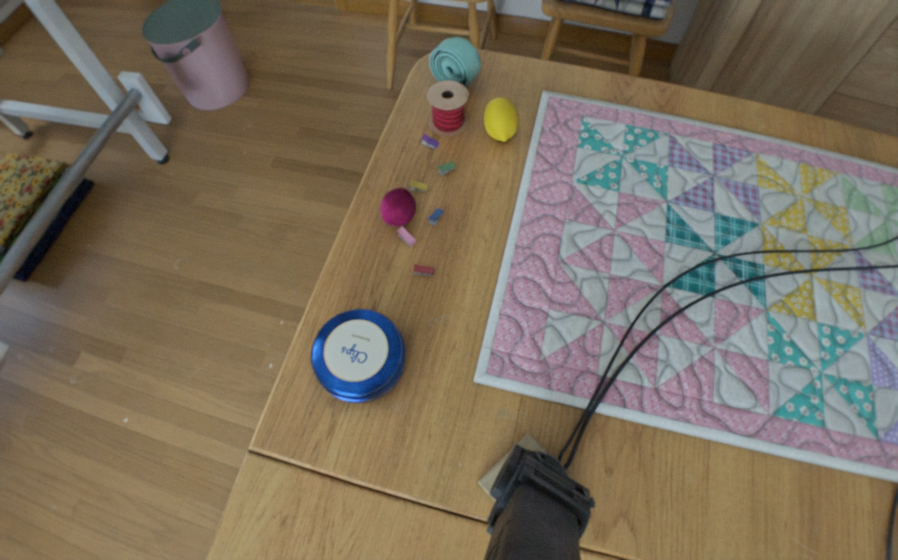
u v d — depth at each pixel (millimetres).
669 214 633
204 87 1716
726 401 517
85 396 1305
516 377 537
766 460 491
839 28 1194
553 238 619
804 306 567
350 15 2076
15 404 1295
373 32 2012
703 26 1524
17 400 1300
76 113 1568
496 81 764
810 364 533
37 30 2167
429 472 497
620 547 459
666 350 547
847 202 639
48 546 1120
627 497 480
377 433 516
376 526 474
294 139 1732
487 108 679
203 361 1348
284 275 1471
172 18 1580
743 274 590
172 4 1623
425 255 617
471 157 691
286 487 492
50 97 1913
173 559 1112
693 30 1636
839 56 1268
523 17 1912
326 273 608
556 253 609
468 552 461
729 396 520
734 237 615
